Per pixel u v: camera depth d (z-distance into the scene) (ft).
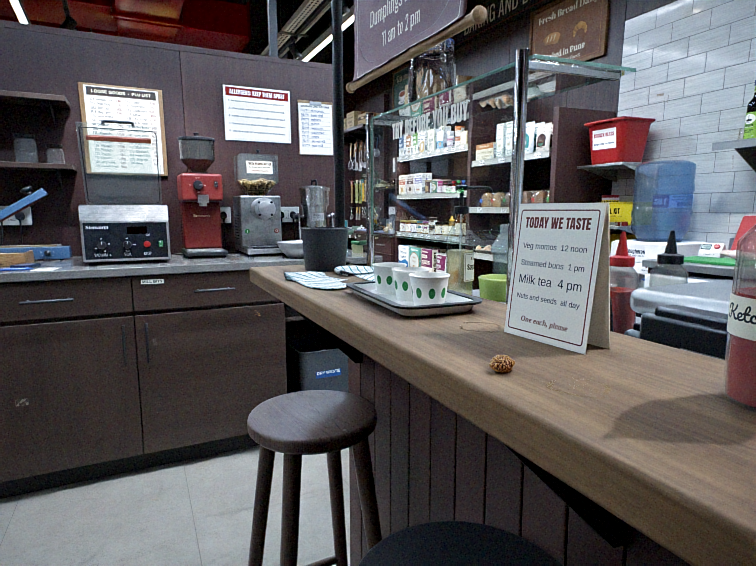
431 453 3.221
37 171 7.984
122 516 6.322
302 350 9.516
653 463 0.934
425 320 2.094
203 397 7.462
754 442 1.021
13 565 5.521
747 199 8.176
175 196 8.841
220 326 7.422
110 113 8.216
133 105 8.333
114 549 5.728
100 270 6.658
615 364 1.510
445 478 3.088
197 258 7.983
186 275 7.129
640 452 0.975
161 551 5.678
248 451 7.928
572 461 1.042
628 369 1.465
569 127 9.767
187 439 7.451
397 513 3.737
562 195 9.932
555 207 1.723
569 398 1.243
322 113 9.696
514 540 2.153
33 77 7.810
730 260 7.073
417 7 2.824
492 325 2.003
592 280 1.595
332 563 4.127
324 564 4.093
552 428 1.091
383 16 3.190
